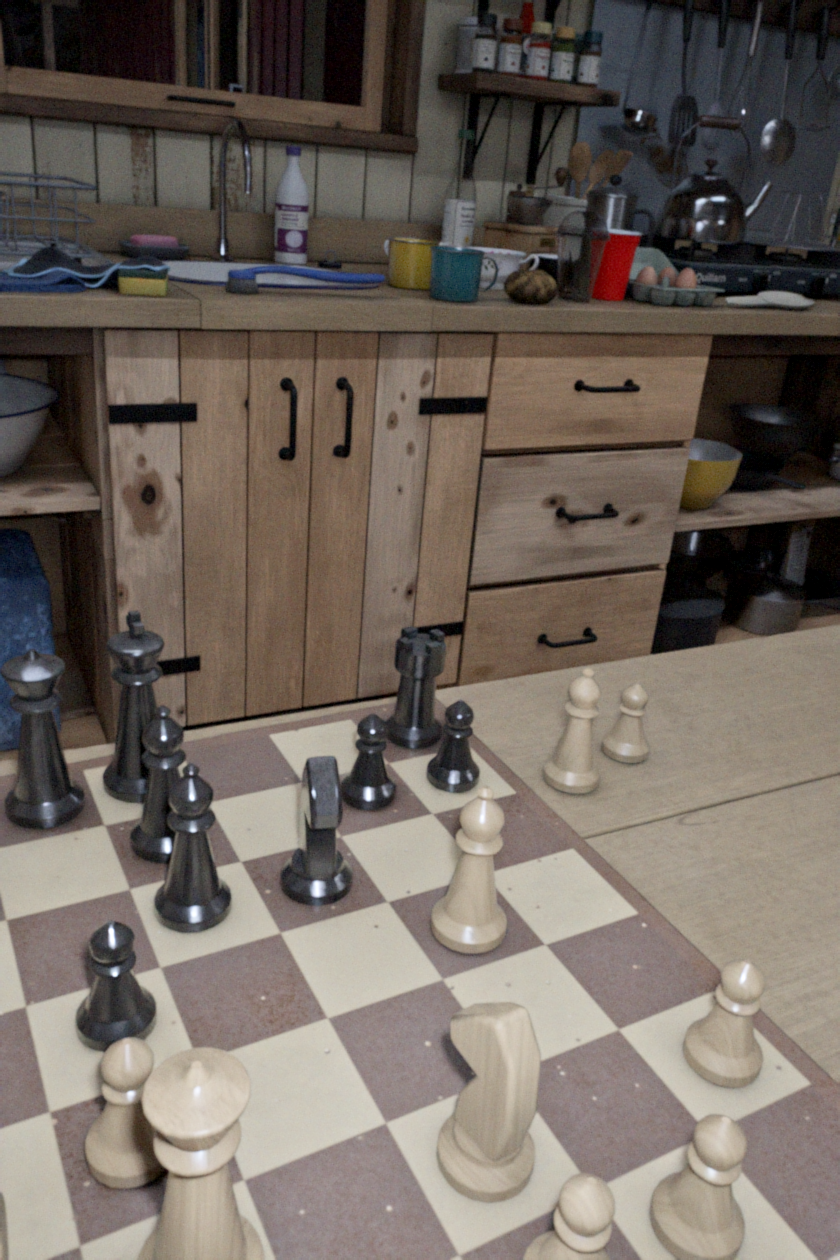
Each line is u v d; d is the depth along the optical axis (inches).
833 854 16.85
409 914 13.70
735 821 17.49
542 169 88.07
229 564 64.63
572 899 14.27
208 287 61.33
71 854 14.25
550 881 14.59
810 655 24.11
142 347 56.72
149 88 75.04
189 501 61.69
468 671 77.26
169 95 75.09
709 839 16.94
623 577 80.41
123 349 56.31
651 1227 9.88
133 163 73.70
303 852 13.76
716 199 82.31
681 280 73.05
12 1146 10.10
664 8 86.26
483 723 19.85
